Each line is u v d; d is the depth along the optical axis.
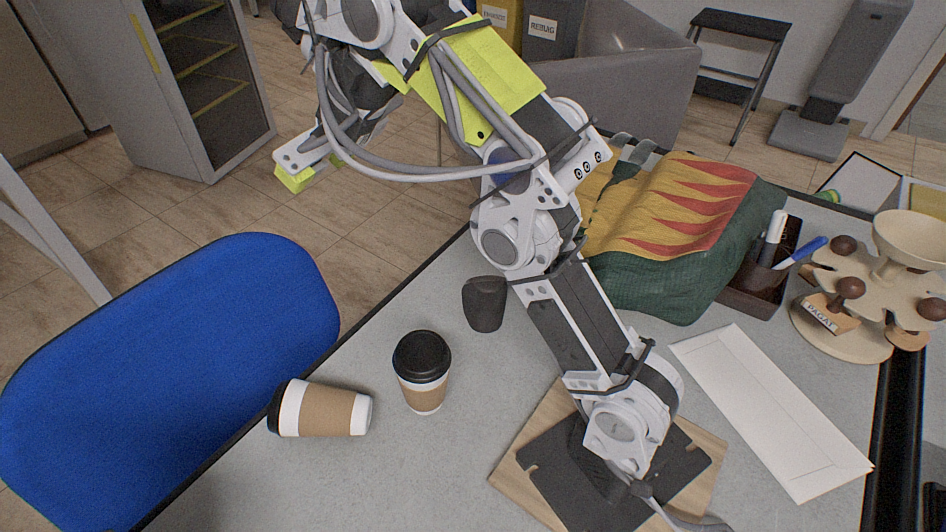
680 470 0.532
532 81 0.360
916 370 0.649
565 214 0.382
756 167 2.295
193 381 0.667
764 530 0.509
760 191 0.776
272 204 2.079
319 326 0.808
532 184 0.333
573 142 0.357
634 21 1.658
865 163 1.732
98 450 0.582
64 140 2.361
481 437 0.578
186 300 0.629
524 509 0.517
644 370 0.435
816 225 0.857
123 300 0.584
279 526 0.509
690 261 0.622
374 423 0.590
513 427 0.587
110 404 0.583
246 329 0.708
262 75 2.976
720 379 0.630
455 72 0.315
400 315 0.709
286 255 0.714
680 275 0.630
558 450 0.547
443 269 0.776
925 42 2.169
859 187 1.742
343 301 1.695
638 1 2.736
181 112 1.913
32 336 1.585
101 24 1.745
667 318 0.688
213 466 0.553
